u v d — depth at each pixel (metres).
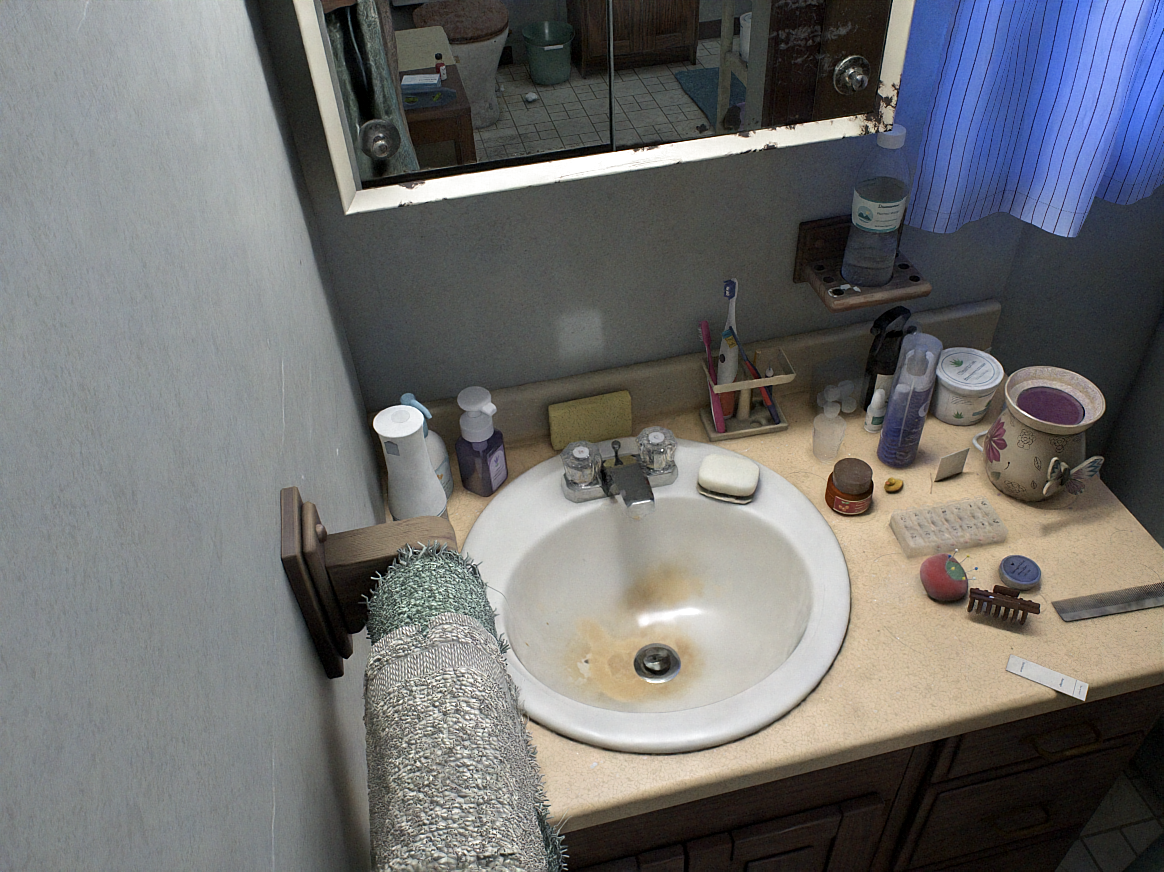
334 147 0.932
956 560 1.142
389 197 0.984
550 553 1.254
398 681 0.487
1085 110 1.082
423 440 1.099
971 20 1.025
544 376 1.332
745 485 1.239
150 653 0.294
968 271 1.385
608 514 1.279
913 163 1.240
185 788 0.303
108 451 0.292
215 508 0.406
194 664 0.336
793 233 1.269
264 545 0.489
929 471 1.298
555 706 1.048
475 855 0.415
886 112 1.051
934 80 1.168
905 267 1.278
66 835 0.218
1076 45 1.055
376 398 1.291
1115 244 1.416
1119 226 1.394
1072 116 1.096
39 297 0.262
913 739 1.035
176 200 0.442
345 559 0.558
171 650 0.314
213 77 0.604
